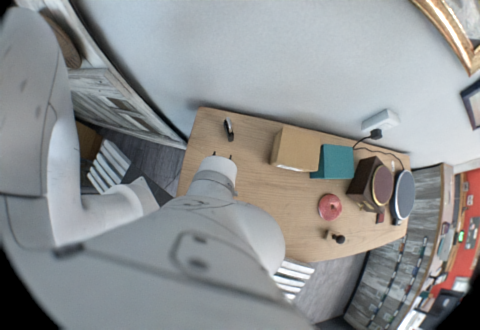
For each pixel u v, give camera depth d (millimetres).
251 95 400
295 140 374
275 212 393
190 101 490
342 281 957
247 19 191
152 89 440
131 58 291
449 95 139
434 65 119
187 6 171
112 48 248
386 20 116
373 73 219
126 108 561
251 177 417
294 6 155
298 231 380
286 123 529
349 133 498
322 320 734
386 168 365
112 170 329
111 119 788
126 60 298
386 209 424
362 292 734
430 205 547
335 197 400
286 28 194
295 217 394
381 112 316
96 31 184
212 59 289
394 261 641
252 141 449
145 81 395
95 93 350
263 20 188
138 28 205
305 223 390
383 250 844
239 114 471
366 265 940
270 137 459
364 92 278
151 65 320
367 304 554
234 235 52
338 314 754
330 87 300
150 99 518
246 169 422
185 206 72
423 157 550
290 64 267
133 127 867
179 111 592
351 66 226
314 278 979
